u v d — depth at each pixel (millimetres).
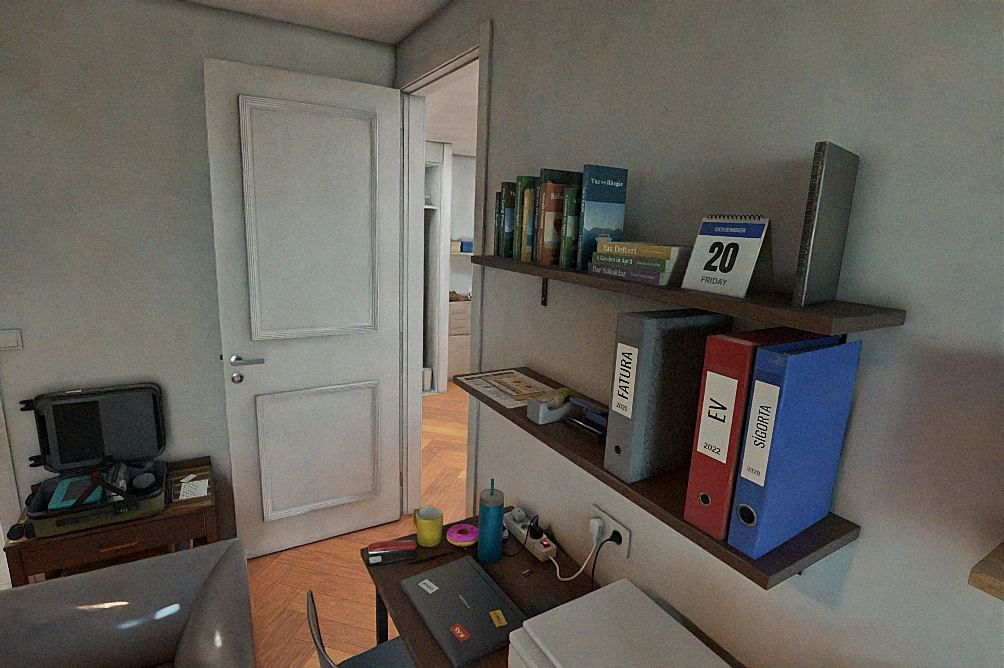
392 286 2707
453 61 2050
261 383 2465
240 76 2169
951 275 740
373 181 2534
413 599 1339
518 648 1045
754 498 759
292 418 2571
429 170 5020
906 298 790
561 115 1489
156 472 2296
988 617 726
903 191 783
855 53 825
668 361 966
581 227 1202
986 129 693
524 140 1660
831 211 778
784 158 940
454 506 3190
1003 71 673
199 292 2363
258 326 2401
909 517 806
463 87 2720
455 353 5584
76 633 1347
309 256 2459
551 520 1681
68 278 2104
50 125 1979
